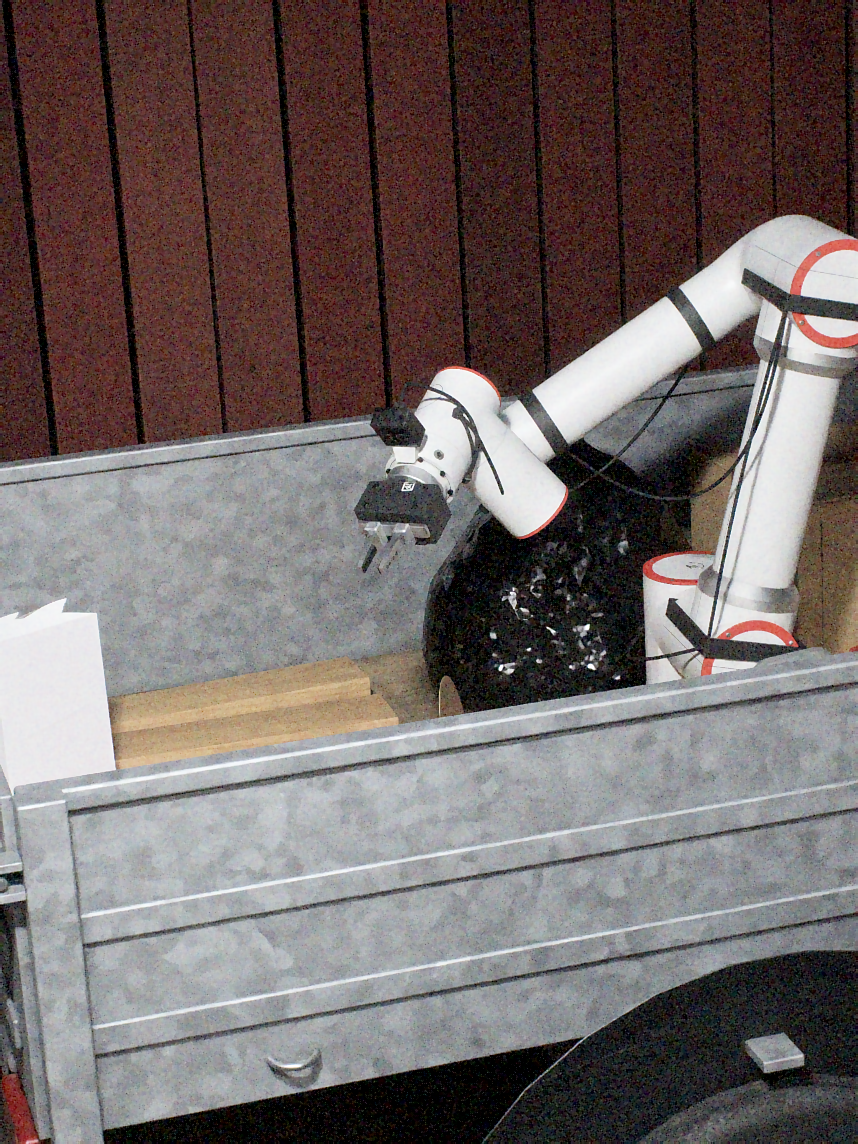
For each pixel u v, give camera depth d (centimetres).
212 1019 245.8
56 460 336.5
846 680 253.9
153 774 237.2
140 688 349.0
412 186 372.6
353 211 371.4
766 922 259.5
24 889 234.9
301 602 351.8
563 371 302.7
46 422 367.7
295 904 244.8
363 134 368.7
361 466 348.7
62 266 362.1
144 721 329.3
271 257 369.9
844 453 341.4
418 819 246.6
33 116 355.3
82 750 302.9
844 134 388.5
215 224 366.4
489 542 325.9
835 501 323.8
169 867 241.0
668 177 383.0
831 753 256.9
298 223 369.7
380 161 370.3
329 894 245.4
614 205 381.9
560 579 322.5
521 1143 245.5
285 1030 249.0
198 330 370.1
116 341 367.2
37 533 339.1
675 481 361.9
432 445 283.4
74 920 236.3
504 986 254.2
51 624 305.6
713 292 301.0
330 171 368.9
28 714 297.4
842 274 285.6
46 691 298.4
